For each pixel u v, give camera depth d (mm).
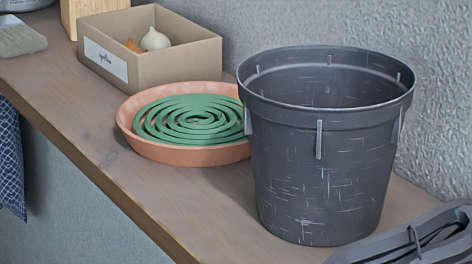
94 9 990
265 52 665
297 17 801
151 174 728
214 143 745
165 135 752
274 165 614
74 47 982
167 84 836
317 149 586
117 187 716
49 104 849
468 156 661
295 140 593
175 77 865
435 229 590
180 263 648
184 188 708
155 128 781
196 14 952
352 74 676
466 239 580
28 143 1537
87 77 907
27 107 862
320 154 590
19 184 1458
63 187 1435
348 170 602
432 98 679
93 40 902
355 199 617
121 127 757
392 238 577
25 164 1578
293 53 676
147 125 771
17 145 1450
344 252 570
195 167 739
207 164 737
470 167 661
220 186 711
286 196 620
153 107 825
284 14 817
